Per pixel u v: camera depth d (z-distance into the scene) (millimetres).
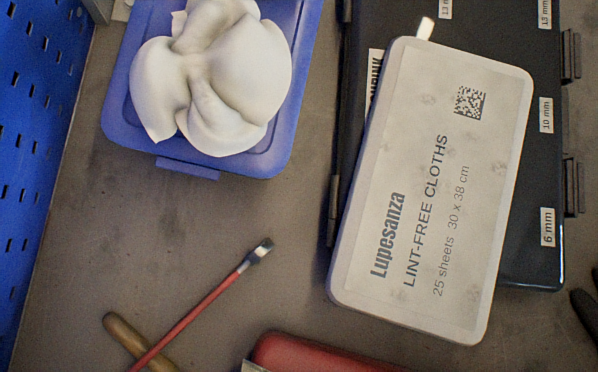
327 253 570
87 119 600
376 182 505
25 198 510
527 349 550
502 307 558
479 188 504
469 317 479
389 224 496
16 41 438
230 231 574
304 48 498
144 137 479
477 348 550
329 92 608
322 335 552
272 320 555
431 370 545
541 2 575
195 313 531
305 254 569
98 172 588
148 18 504
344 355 506
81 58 594
